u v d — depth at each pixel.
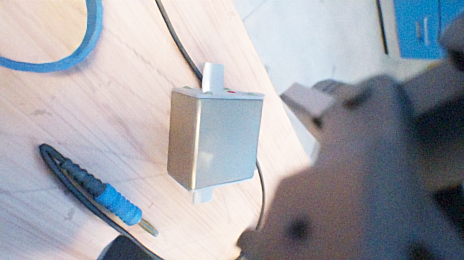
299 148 0.236
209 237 0.196
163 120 0.154
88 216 0.141
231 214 0.205
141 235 0.163
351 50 1.627
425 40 1.544
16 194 0.120
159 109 0.151
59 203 0.132
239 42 0.173
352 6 1.535
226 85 0.175
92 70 0.127
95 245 0.147
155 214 0.165
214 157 0.145
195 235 0.188
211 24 0.159
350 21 1.555
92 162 0.136
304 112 0.060
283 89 1.350
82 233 0.141
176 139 0.150
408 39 1.650
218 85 0.151
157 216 0.166
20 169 0.119
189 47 0.154
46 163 0.120
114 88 0.135
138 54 0.138
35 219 0.127
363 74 1.771
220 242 0.204
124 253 0.096
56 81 0.120
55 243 0.135
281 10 1.226
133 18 0.133
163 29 0.143
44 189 0.126
